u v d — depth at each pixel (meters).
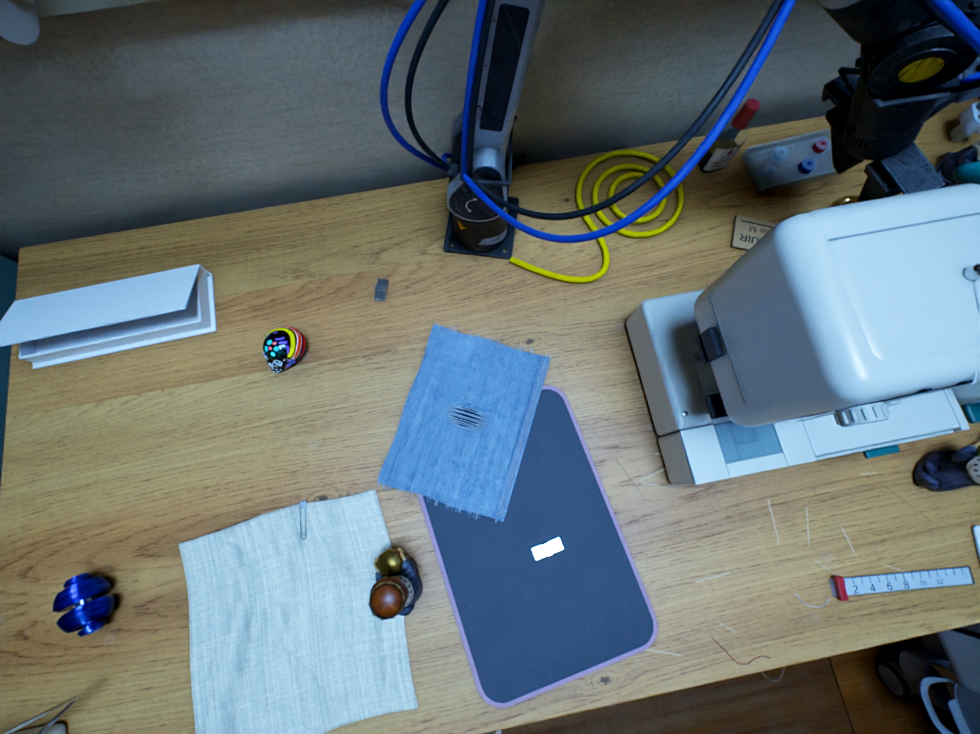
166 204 0.599
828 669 1.141
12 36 0.295
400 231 0.600
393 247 0.594
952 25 0.232
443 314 0.571
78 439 0.531
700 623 0.482
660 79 0.554
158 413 0.539
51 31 0.382
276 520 0.507
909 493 0.516
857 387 0.247
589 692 0.466
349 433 0.533
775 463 0.451
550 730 1.108
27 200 0.549
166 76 0.437
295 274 0.585
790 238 0.271
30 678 0.470
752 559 0.498
